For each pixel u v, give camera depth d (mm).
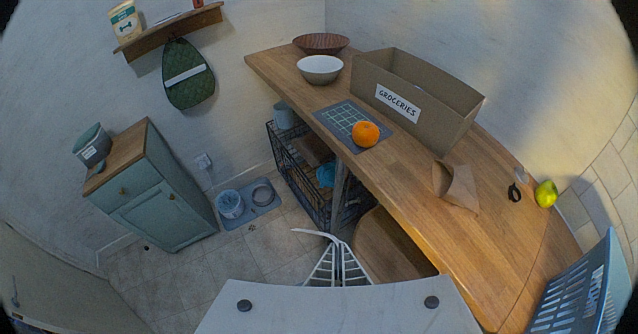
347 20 803
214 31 694
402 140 476
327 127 503
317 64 665
